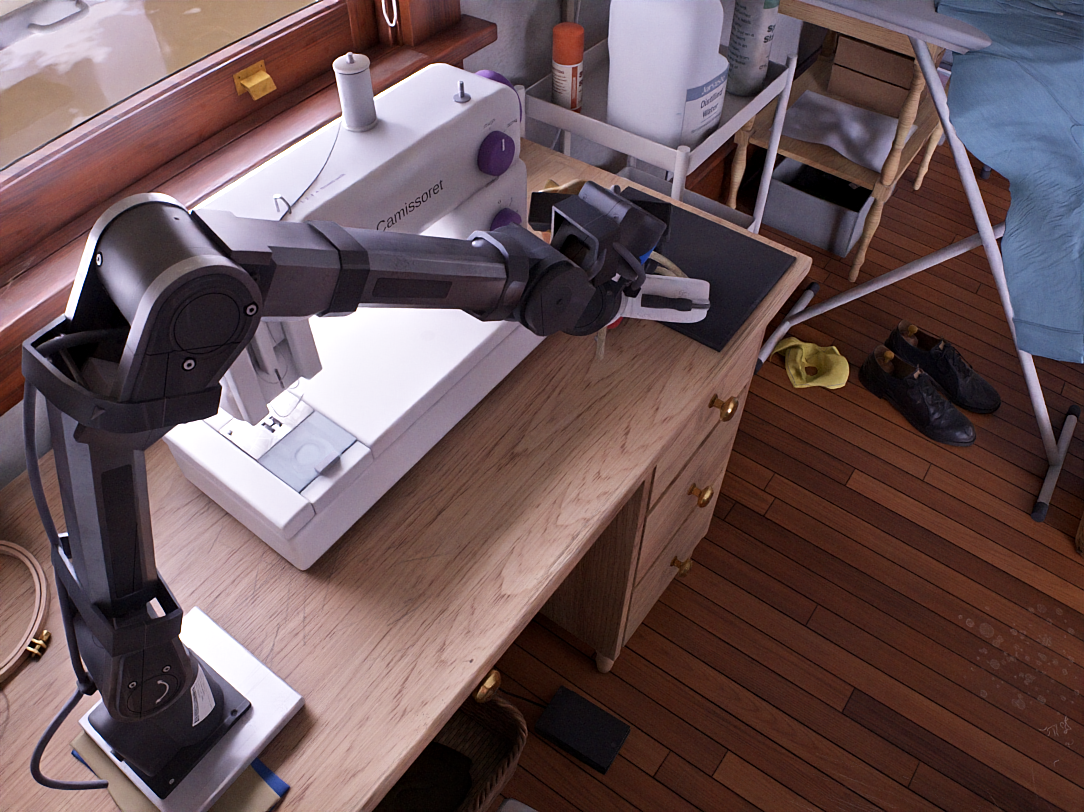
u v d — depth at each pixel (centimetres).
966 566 157.4
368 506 76.1
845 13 124.0
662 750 135.5
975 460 174.3
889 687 141.8
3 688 65.2
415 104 69.9
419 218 68.8
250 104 91.0
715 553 160.2
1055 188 113.8
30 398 40.4
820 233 217.8
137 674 49.5
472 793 130.0
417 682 66.6
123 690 49.4
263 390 62.7
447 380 77.4
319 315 46.2
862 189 230.2
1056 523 163.5
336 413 74.1
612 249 60.9
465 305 53.8
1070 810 126.1
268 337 58.6
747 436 178.9
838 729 137.2
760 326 93.8
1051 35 112.1
